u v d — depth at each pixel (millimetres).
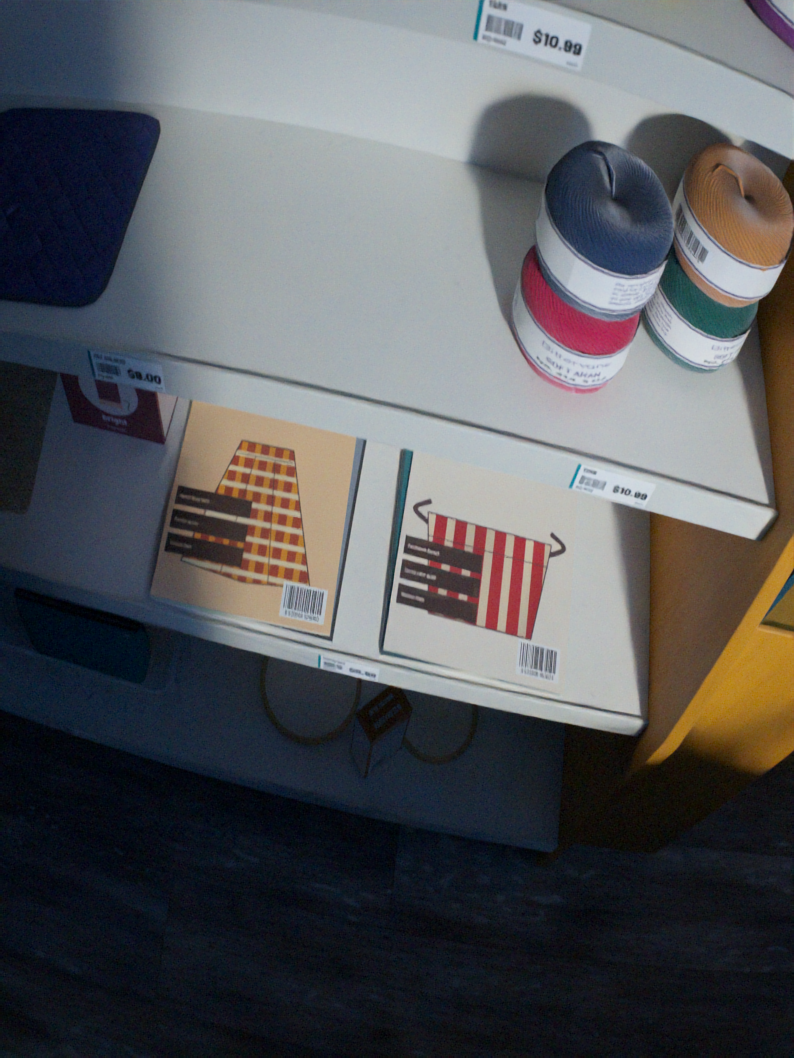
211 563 935
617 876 1370
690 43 465
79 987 1181
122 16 697
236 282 698
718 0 496
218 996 1215
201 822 1319
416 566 967
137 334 666
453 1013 1253
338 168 765
